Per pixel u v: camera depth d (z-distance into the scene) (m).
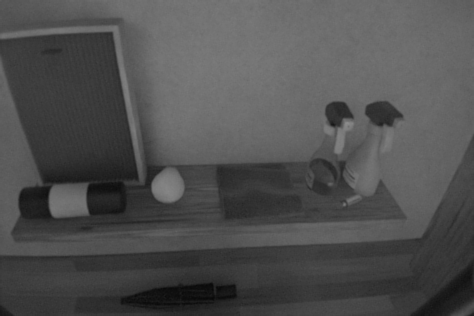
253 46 0.562
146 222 0.565
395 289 0.918
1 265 0.849
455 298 0.290
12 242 0.801
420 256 0.925
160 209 0.591
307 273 0.952
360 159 0.614
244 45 0.559
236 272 0.937
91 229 0.549
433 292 0.857
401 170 0.762
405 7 0.539
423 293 0.903
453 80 0.630
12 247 0.812
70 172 0.613
